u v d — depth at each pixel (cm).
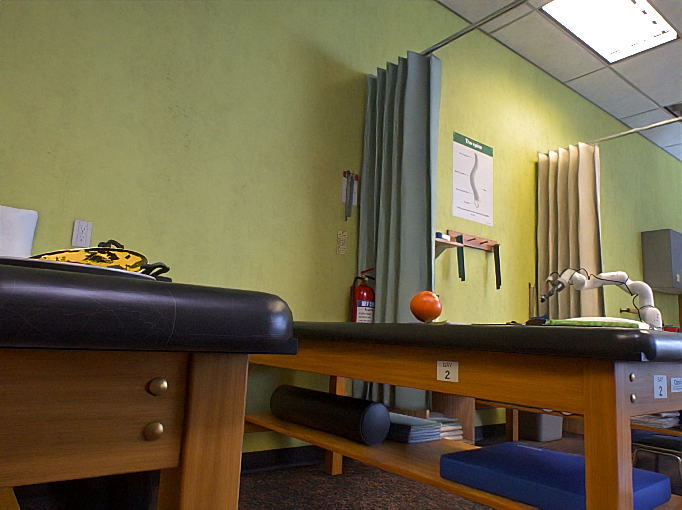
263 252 272.5
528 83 458.9
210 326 44.5
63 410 43.7
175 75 251.3
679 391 117.6
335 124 312.5
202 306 44.4
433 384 132.9
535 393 110.0
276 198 280.9
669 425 253.9
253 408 260.1
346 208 308.8
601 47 444.9
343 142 315.1
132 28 240.2
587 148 421.5
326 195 302.8
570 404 103.7
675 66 455.5
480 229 393.2
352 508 209.6
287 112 291.1
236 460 52.2
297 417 207.5
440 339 127.7
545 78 479.1
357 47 330.5
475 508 217.1
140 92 239.7
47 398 43.1
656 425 252.2
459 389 126.1
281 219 281.6
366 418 178.8
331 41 317.1
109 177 227.4
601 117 546.2
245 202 268.7
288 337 50.7
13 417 41.4
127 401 47.0
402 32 359.3
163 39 249.2
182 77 253.5
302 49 302.2
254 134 276.1
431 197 282.0
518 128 441.1
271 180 280.0
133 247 230.9
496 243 401.1
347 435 184.9
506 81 436.6
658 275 560.9
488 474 130.1
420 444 185.3
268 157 280.3
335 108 313.8
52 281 38.0
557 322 127.5
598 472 96.7
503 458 143.2
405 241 279.8
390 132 306.6
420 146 290.8
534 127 457.9
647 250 573.5
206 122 259.2
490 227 401.5
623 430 97.0
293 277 282.8
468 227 384.2
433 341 129.4
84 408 44.7
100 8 231.9
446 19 392.5
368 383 299.3
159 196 240.6
